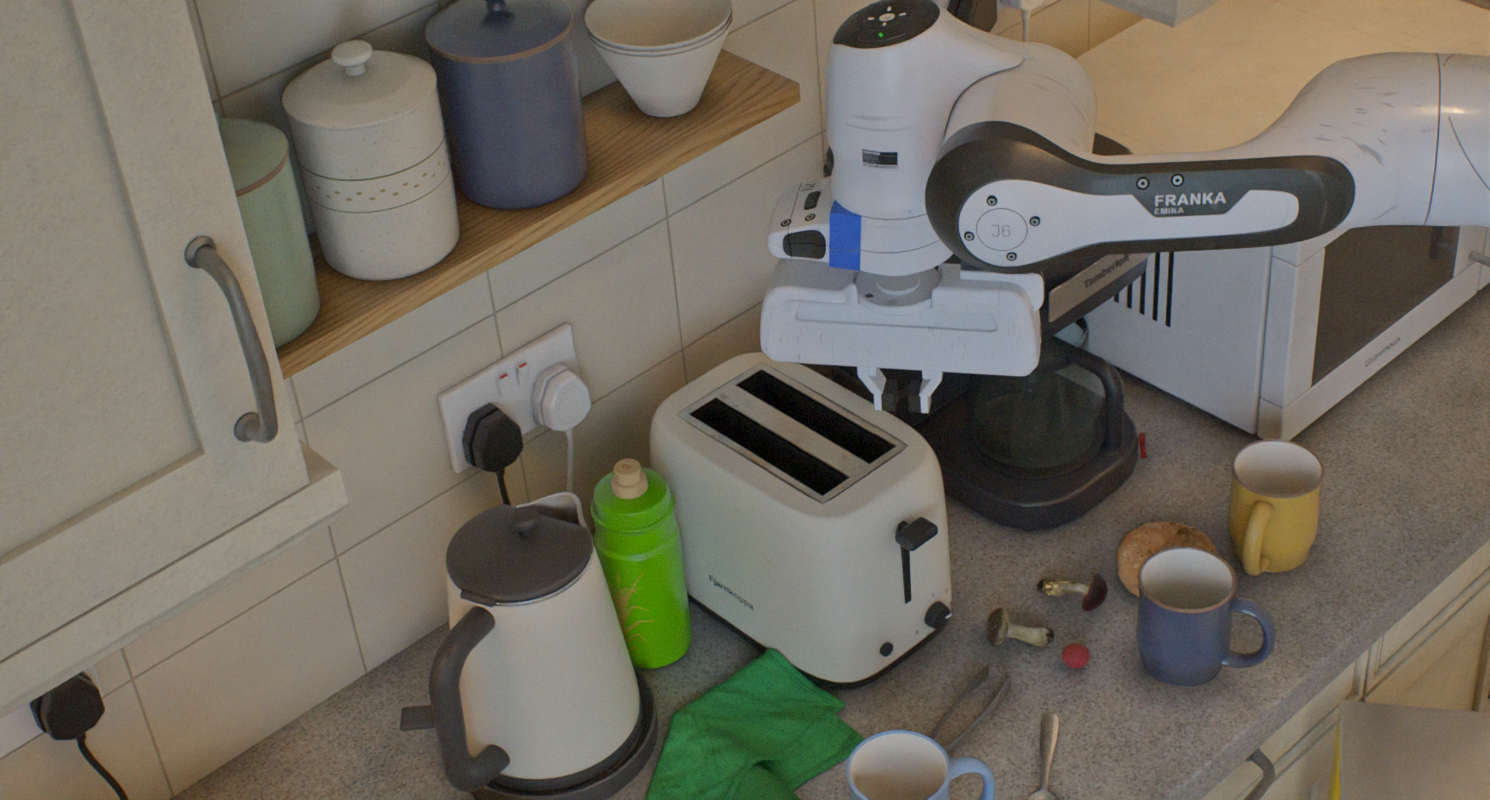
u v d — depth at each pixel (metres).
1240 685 1.820
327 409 1.754
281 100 1.599
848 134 1.401
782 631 1.842
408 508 1.865
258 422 1.282
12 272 1.148
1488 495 1.992
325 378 1.739
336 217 1.574
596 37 1.720
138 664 1.723
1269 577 1.924
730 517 1.820
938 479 1.807
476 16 1.616
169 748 1.783
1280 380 2.004
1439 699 2.220
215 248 1.220
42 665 1.258
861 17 1.393
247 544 1.331
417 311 1.780
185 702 1.775
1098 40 2.311
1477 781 1.876
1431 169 1.313
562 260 1.875
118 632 1.288
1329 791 2.036
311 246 1.652
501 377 1.861
